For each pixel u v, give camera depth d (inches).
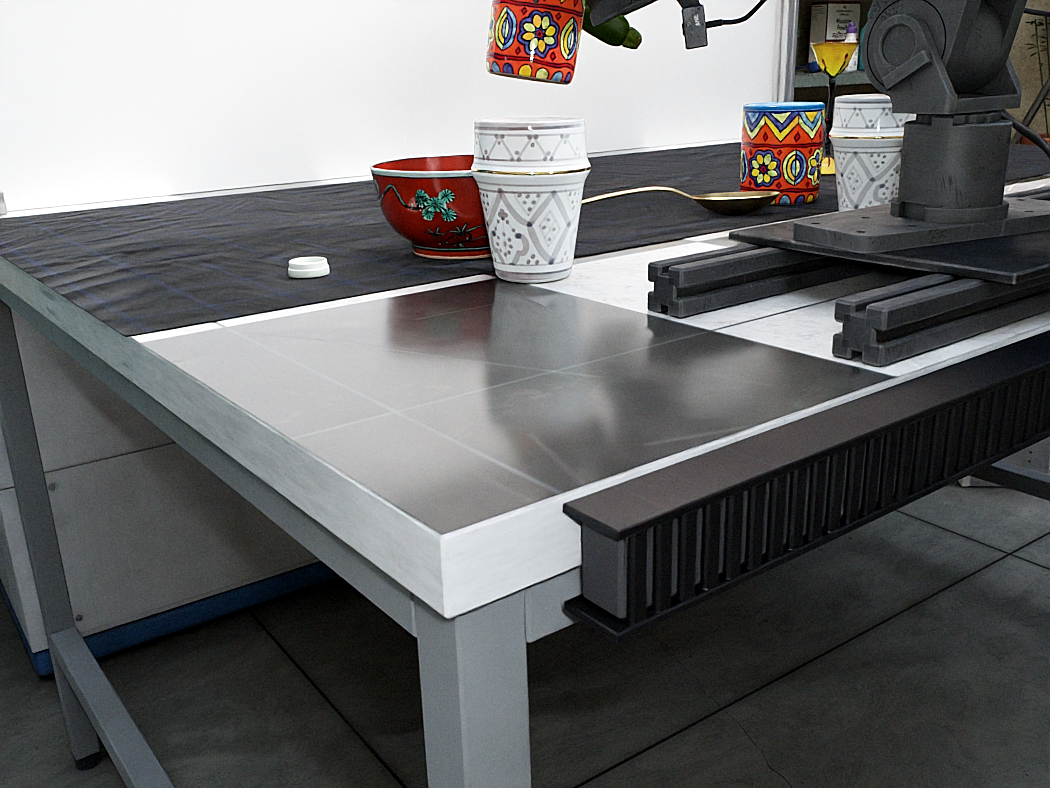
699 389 18.22
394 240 34.60
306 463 16.08
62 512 57.95
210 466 21.66
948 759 51.48
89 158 46.96
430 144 57.89
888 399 17.75
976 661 59.64
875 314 18.88
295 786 50.98
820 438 16.05
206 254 33.04
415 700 57.59
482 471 14.85
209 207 44.49
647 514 13.56
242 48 50.03
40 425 56.16
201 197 48.14
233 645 63.67
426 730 15.56
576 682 58.80
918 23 22.96
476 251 30.70
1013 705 55.55
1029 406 19.74
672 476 14.76
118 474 59.31
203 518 63.17
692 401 17.60
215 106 49.92
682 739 53.61
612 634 13.70
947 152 23.58
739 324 22.55
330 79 53.24
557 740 53.83
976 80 24.31
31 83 44.74
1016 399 19.41
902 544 74.05
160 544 61.93
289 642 63.81
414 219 29.81
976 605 65.64
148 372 22.55
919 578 69.21
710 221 36.56
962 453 18.45
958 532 75.63
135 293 27.49
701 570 14.62
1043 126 120.25
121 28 46.44
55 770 52.70
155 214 42.80
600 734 54.20
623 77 65.45
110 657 62.77
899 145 33.81
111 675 60.88
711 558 14.54
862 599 66.78
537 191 26.08
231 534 64.59
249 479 19.75
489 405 17.71
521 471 14.81
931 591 67.50
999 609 65.09
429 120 57.47
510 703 14.98
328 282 28.14
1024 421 19.64
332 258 31.67
